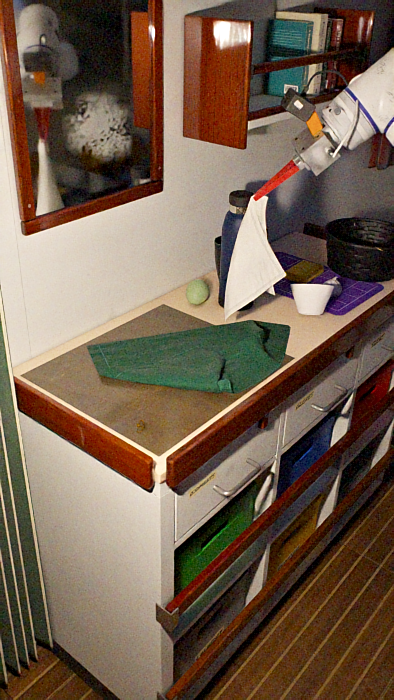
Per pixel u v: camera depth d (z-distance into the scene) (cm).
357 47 172.4
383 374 196.9
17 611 157.4
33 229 128.1
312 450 174.2
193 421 123.5
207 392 131.9
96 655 159.1
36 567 156.4
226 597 161.9
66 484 134.8
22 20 111.9
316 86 167.6
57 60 120.1
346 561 207.5
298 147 122.0
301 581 200.4
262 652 179.6
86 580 146.4
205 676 163.8
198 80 145.7
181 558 134.7
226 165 172.4
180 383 131.3
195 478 121.7
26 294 134.8
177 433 120.3
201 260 178.5
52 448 132.7
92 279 148.2
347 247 174.3
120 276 155.2
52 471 136.6
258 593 168.0
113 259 151.3
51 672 173.2
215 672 165.6
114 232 148.5
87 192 136.8
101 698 167.4
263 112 146.2
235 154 173.8
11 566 148.6
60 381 134.2
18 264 130.5
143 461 108.9
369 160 230.7
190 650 156.6
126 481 119.1
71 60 122.4
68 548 146.0
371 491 222.7
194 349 145.5
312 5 177.5
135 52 133.8
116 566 134.5
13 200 124.3
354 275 178.2
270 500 155.1
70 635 164.9
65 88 123.6
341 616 190.0
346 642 182.8
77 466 128.8
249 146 177.4
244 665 176.1
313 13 162.5
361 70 176.3
